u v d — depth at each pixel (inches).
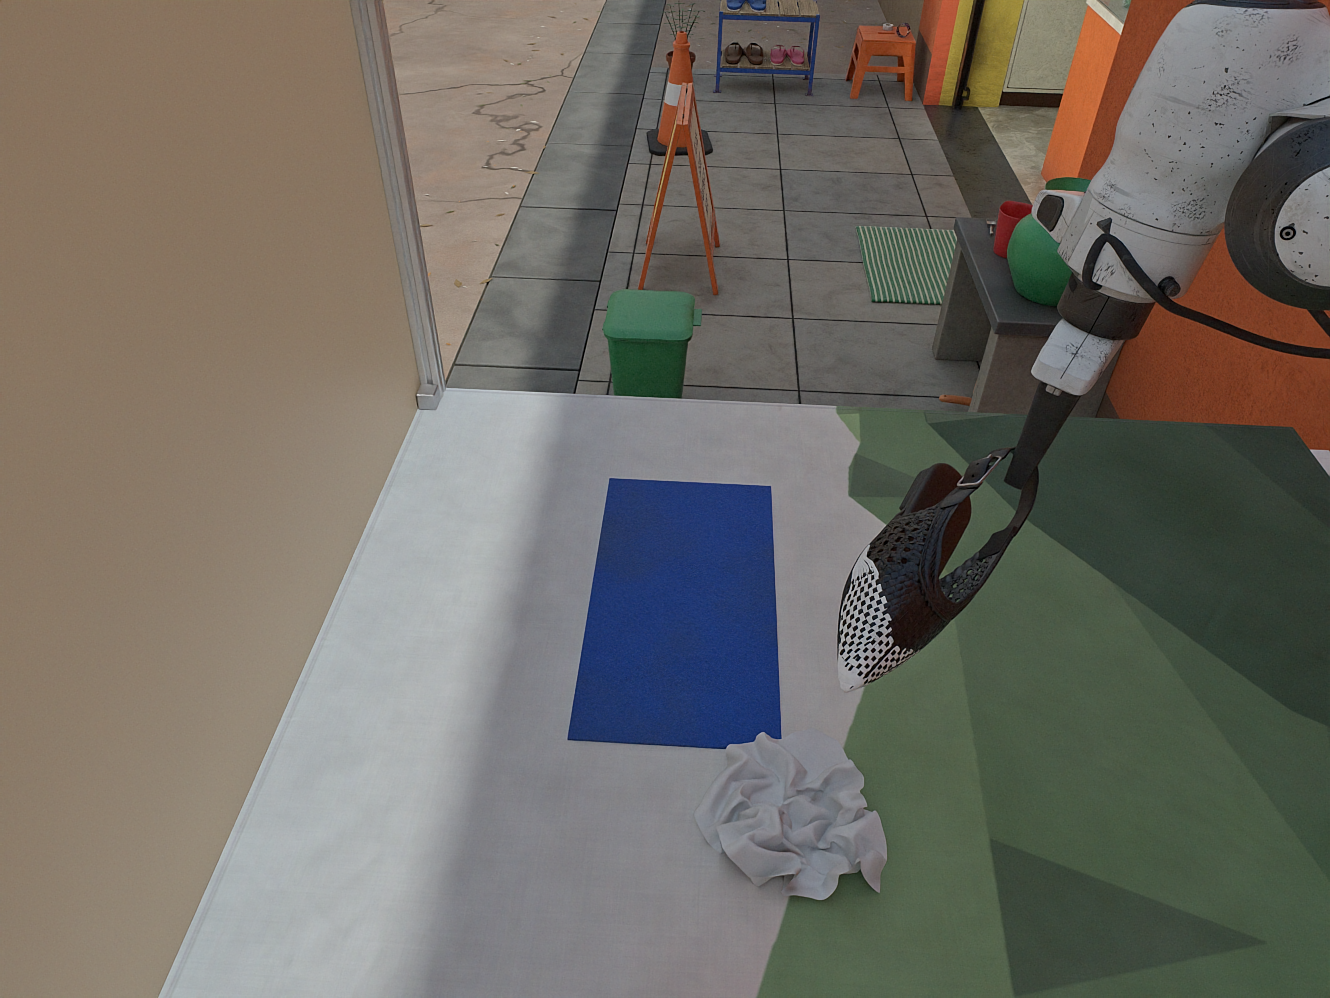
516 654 41.49
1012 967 31.70
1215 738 38.78
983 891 33.68
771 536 47.31
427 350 53.87
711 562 45.84
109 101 25.86
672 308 104.23
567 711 39.25
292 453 38.57
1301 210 19.03
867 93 203.79
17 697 23.44
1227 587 45.34
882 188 165.39
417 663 41.02
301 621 40.28
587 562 45.89
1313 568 46.43
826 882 33.40
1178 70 22.00
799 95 202.04
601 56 220.88
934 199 162.22
